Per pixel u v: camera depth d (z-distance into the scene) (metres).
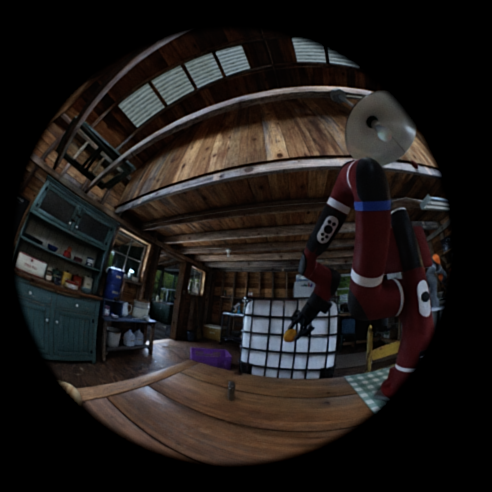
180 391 0.337
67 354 0.730
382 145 0.363
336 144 1.005
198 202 1.903
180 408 0.249
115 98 1.153
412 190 0.947
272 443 0.136
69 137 0.649
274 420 0.220
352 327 2.447
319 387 0.354
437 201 0.567
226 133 1.632
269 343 1.534
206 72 1.493
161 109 1.719
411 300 0.232
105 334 1.288
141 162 2.212
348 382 0.328
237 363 2.146
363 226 0.288
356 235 0.322
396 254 0.322
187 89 1.636
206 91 1.771
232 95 2.004
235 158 1.329
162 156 2.034
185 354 2.275
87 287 1.366
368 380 0.286
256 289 4.563
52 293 0.778
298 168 1.068
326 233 0.469
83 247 1.459
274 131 1.339
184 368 0.519
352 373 1.264
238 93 2.007
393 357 1.187
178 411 0.234
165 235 3.010
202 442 0.139
